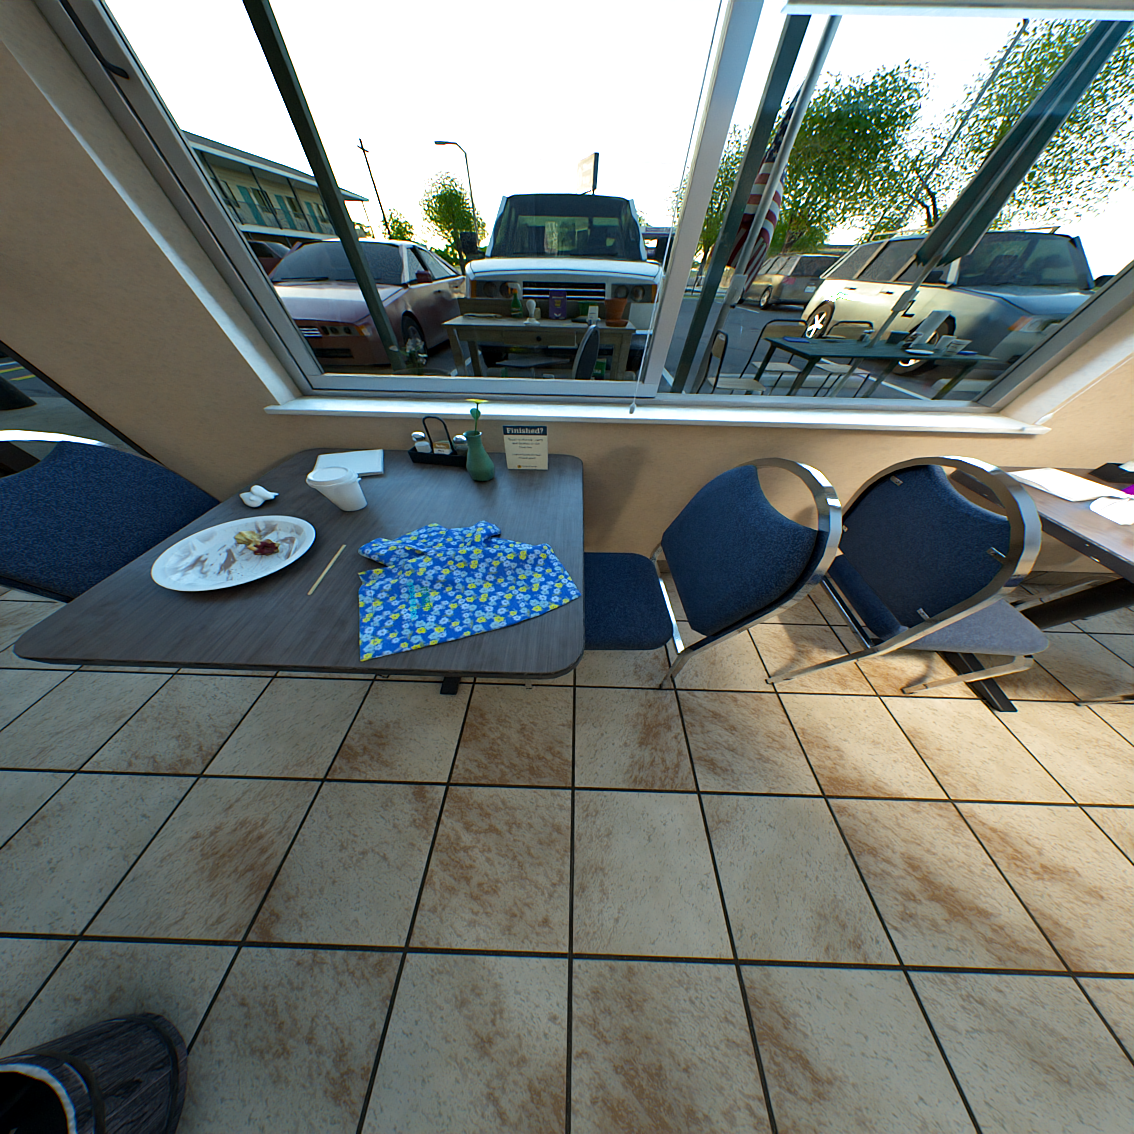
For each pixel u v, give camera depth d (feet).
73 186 1.706
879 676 3.706
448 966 2.122
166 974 2.079
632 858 2.526
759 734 3.219
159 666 1.398
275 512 2.166
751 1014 2.005
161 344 2.357
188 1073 1.828
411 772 2.928
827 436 2.850
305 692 3.453
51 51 1.485
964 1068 1.881
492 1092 1.802
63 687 3.448
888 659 3.871
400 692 3.471
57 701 3.339
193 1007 1.990
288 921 2.256
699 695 3.503
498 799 2.790
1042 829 2.703
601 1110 1.769
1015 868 2.521
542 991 2.056
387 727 3.207
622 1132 1.725
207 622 1.502
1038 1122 1.765
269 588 1.664
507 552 1.763
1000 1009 2.035
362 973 2.095
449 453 2.661
